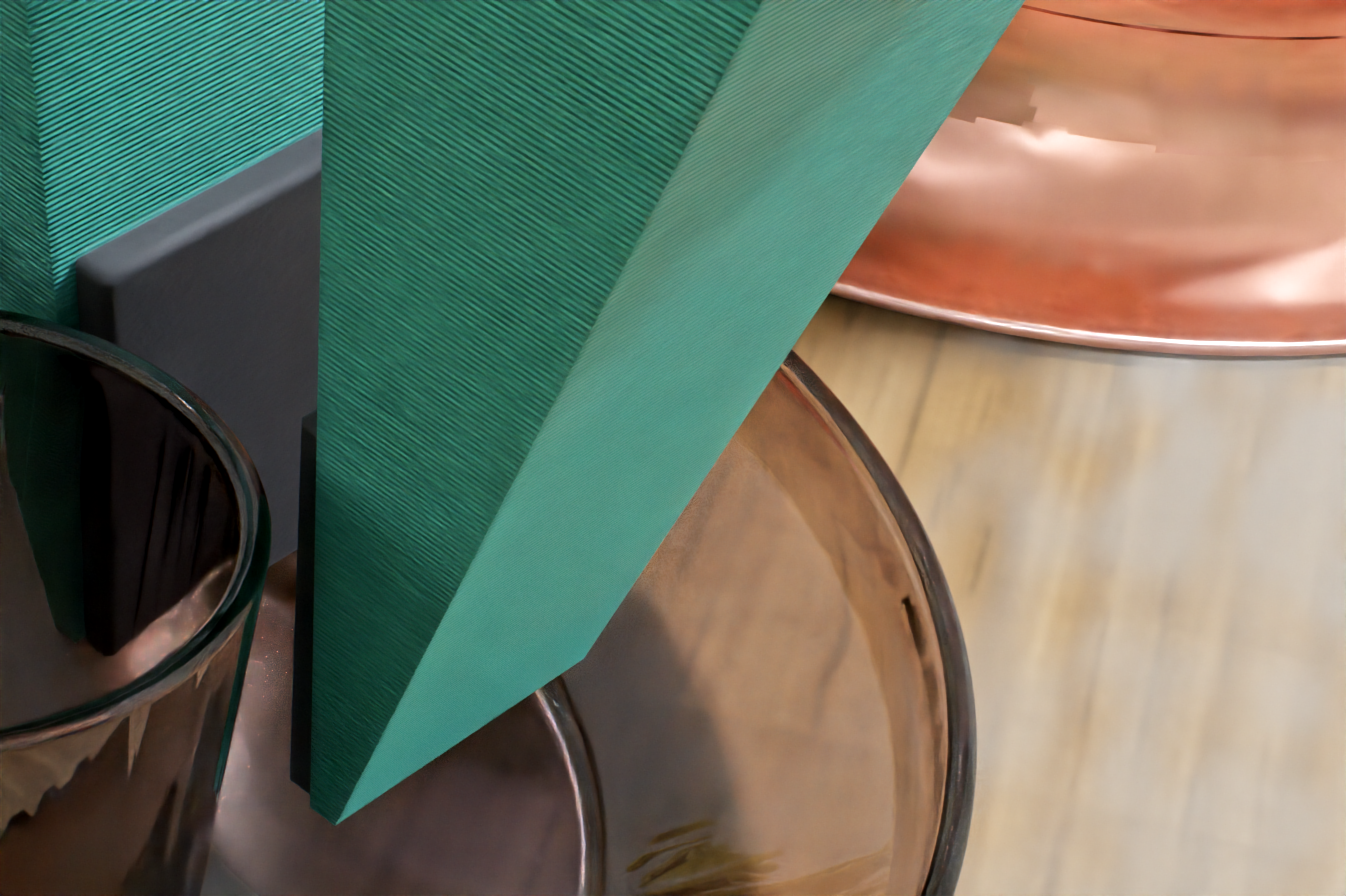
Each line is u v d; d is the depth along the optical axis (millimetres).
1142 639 200
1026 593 201
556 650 153
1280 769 194
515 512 122
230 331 142
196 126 132
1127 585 203
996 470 209
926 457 209
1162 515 209
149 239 134
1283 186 225
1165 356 219
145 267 133
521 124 102
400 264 113
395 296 115
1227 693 198
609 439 123
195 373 142
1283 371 220
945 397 213
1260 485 211
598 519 134
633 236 102
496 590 132
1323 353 221
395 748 146
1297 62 221
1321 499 211
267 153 138
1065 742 193
